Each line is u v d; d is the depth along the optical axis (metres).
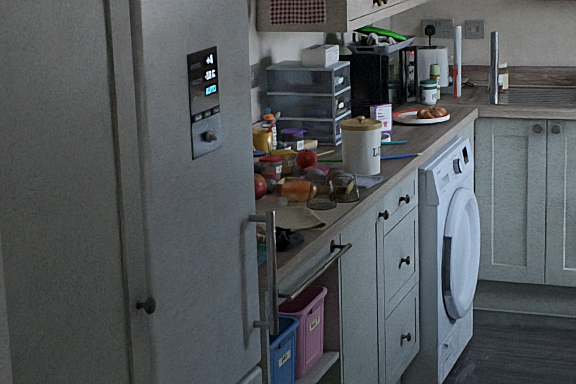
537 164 5.313
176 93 2.557
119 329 2.411
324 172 4.118
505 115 5.290
